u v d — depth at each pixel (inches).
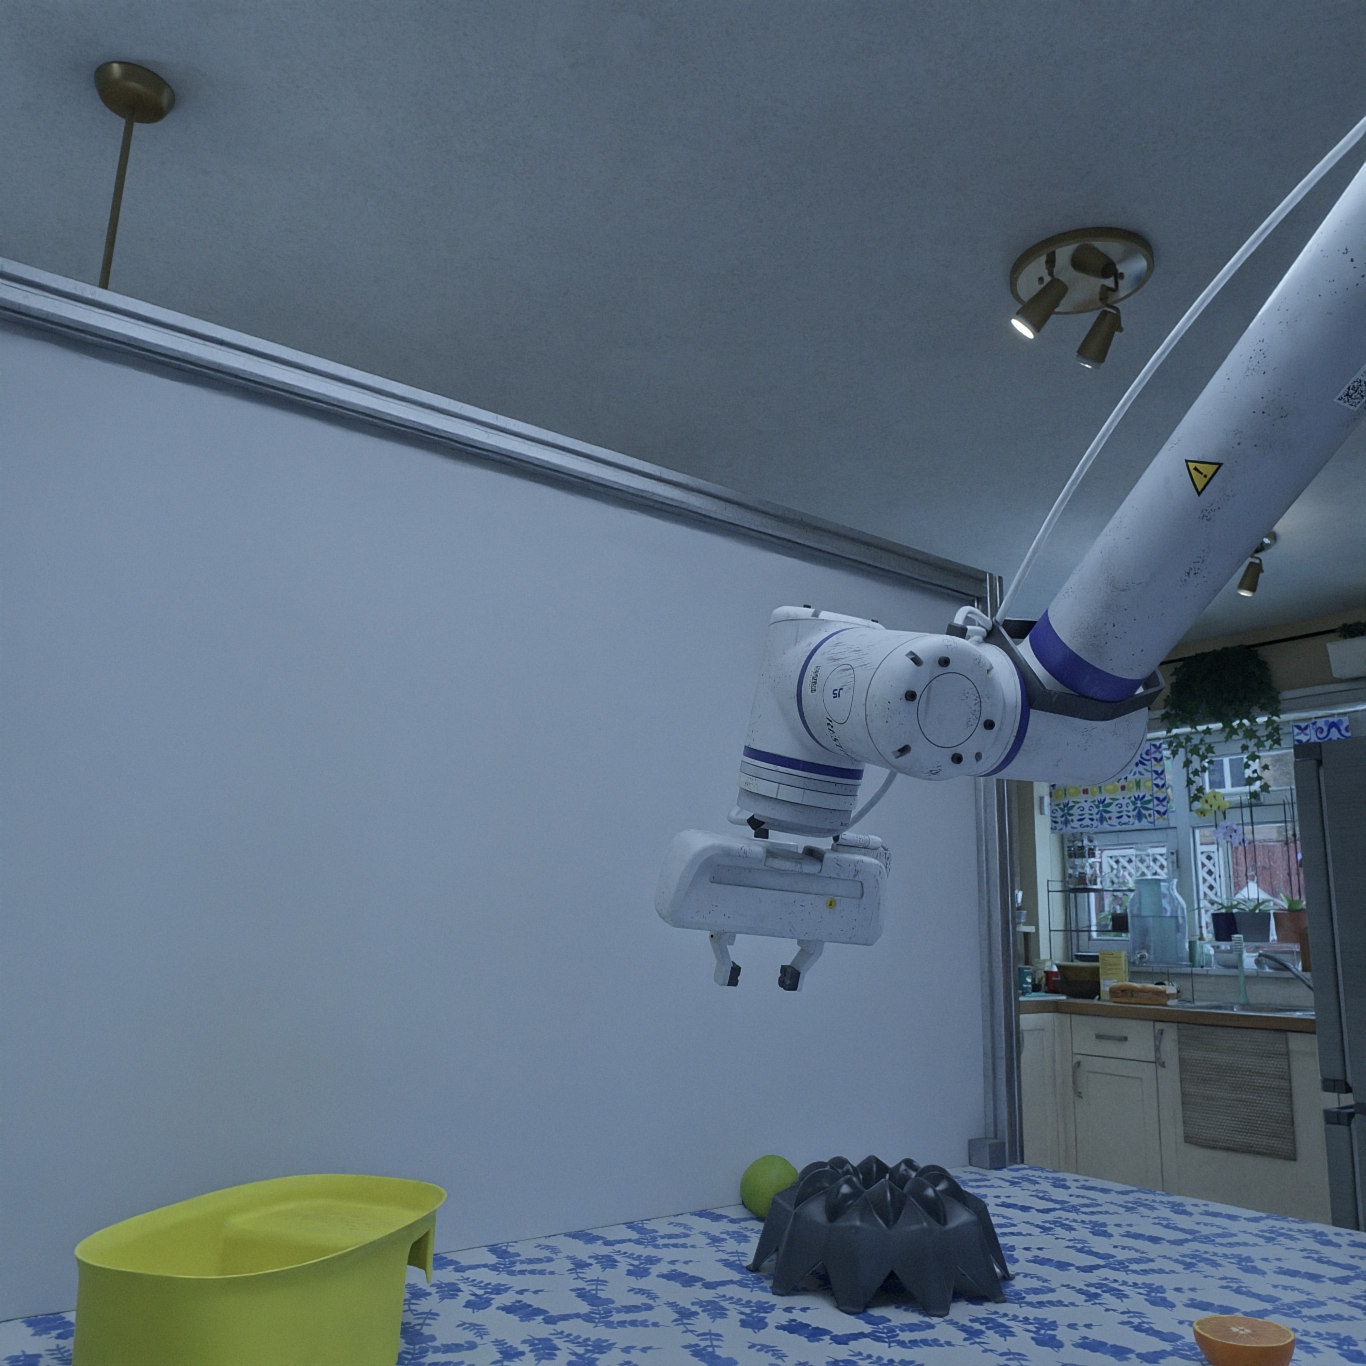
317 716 44.08
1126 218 74.05
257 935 41.40
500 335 90.83
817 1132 56.32
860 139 67.28
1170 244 76.71
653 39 59.94
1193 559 27.89
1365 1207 87.24
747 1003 54.89
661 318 87.81
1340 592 152.56
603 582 53.55
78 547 39.71
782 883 35.71
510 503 51.06
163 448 42.04
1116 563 29.13
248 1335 27.13
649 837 52.88
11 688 37.74
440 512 48.80
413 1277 40.62
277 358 43.80
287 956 41.94
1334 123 64.67
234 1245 34.71
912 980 62.20
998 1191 56.34
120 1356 26.89
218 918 40.66
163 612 41.14
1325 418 25.20
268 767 42.61
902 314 86.44
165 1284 26.88
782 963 56.65
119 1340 26.97
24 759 37.65
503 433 49.97
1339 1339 35.74
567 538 52.68
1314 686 160.33
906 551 65.19
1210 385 27.02
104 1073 37.63
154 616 40.93
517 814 48.81
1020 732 31.18
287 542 44.42
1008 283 81.92
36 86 63.90
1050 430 105.72
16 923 36.76
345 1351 29.81
